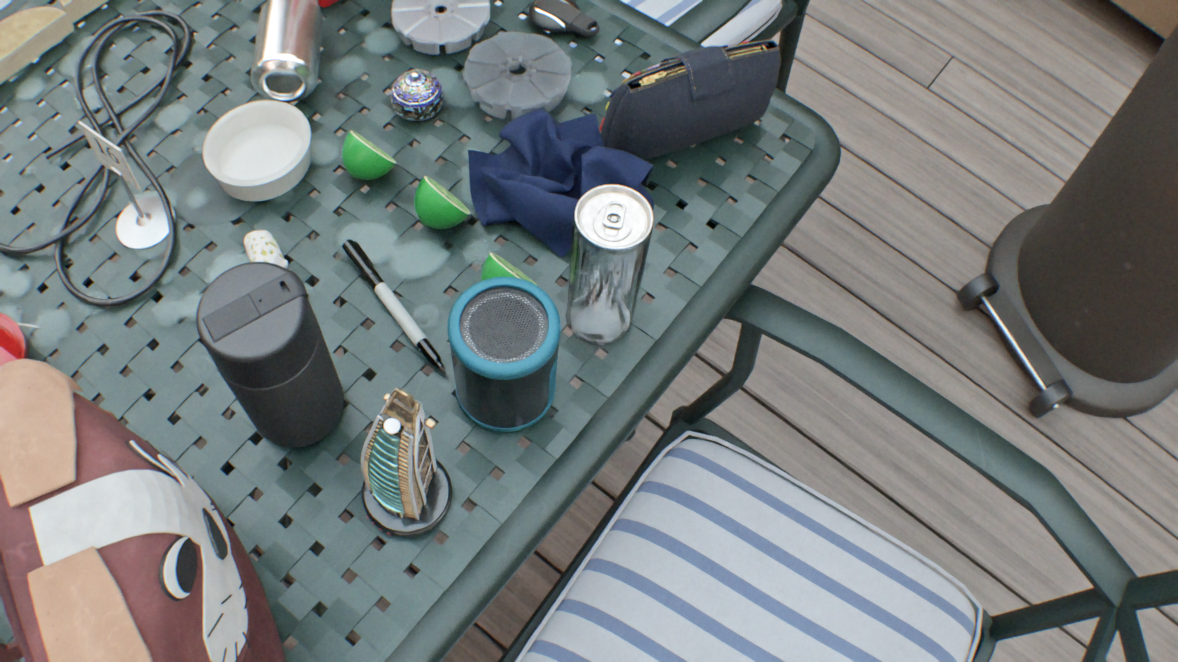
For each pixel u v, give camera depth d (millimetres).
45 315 784
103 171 864
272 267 630
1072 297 1495
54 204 847
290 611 680
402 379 776
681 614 943
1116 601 780
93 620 392
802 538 987
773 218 869
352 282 817
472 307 689
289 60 853
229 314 611
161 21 952
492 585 701
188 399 758
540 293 692
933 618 950
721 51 814
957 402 1600
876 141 1871
